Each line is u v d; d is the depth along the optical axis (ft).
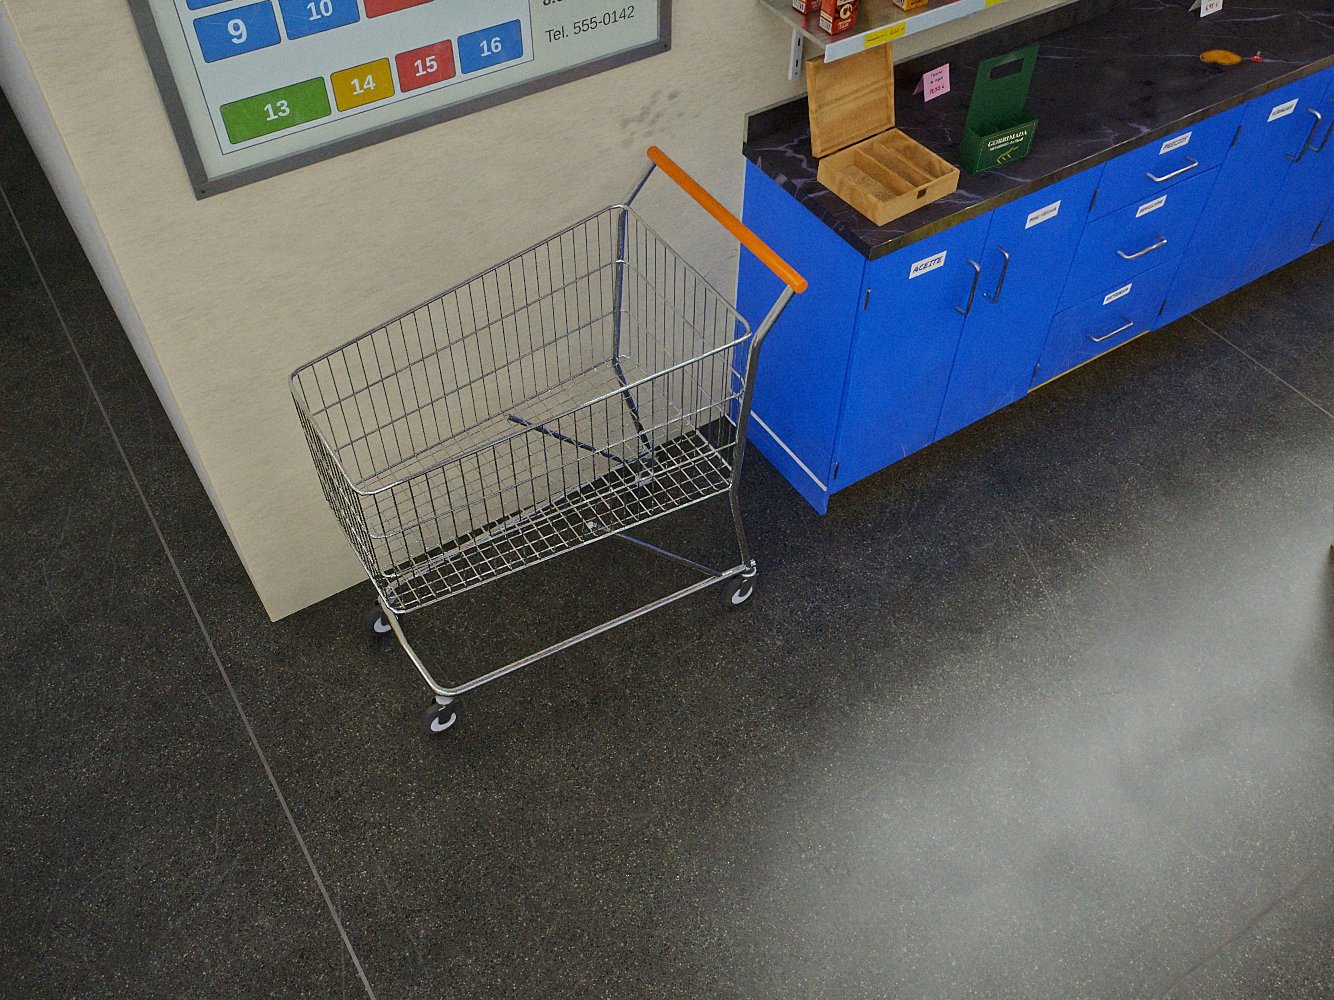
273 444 8.267
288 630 9.453
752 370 7.491
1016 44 9.760
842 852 8.278
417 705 9.015
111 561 9.888
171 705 8.995
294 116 6.690
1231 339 11.852
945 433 10.411
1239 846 8.335
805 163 8.641
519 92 7.376
